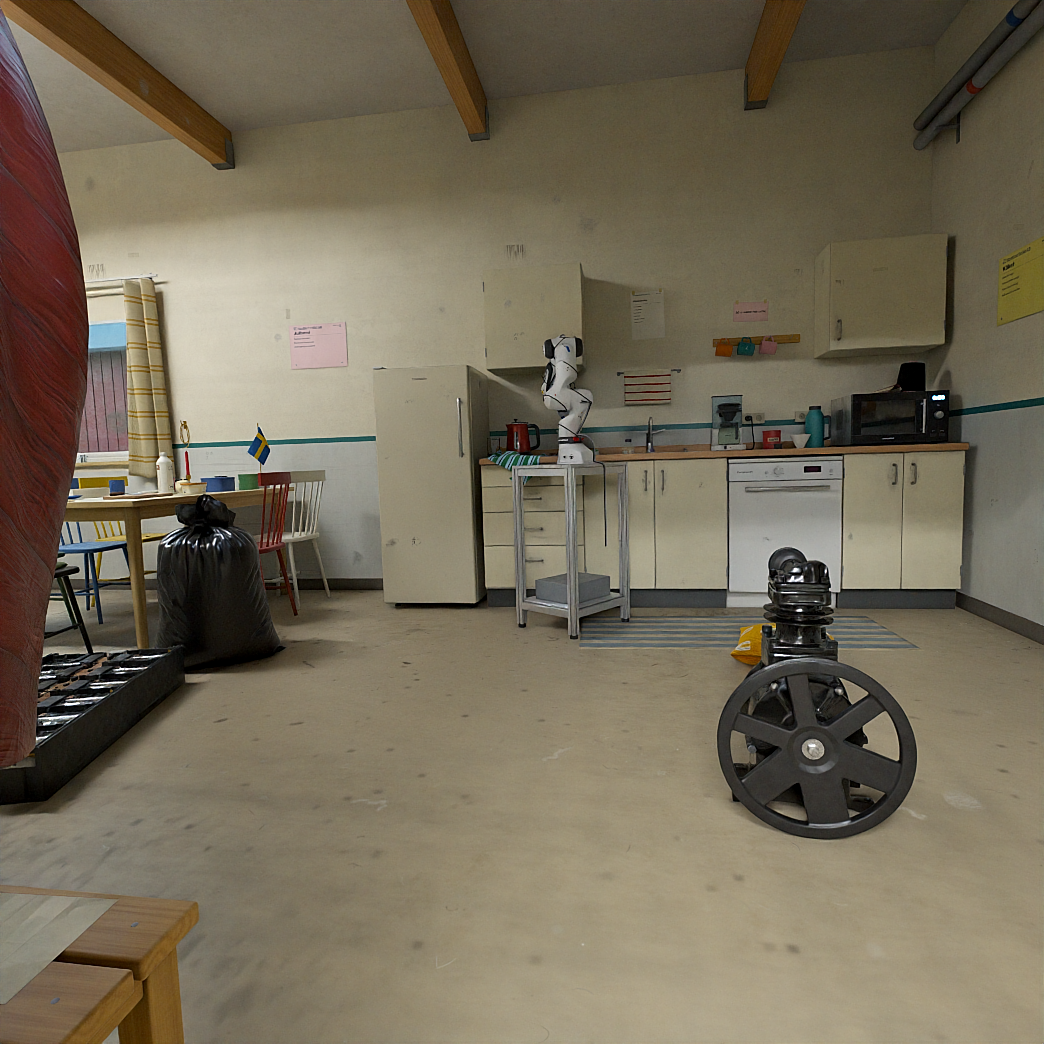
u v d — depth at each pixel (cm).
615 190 407.3
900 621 329.3
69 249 45.2
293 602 383.1
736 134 393.1
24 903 64.8
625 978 109.0
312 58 366.7
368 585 457.6
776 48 332.7
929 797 162.5
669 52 371.6
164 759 197.7
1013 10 280.8
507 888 132.9
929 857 138.7
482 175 419.4
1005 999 102.5
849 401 360.2
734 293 401.8
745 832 150.0
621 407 419.3
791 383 401.5
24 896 65.9
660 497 363.8
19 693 39.6
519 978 109.7
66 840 155.5
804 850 142.5
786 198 392.0
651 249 407.2
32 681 41.9
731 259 400.2
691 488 360.7
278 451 460.1
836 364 396.4
